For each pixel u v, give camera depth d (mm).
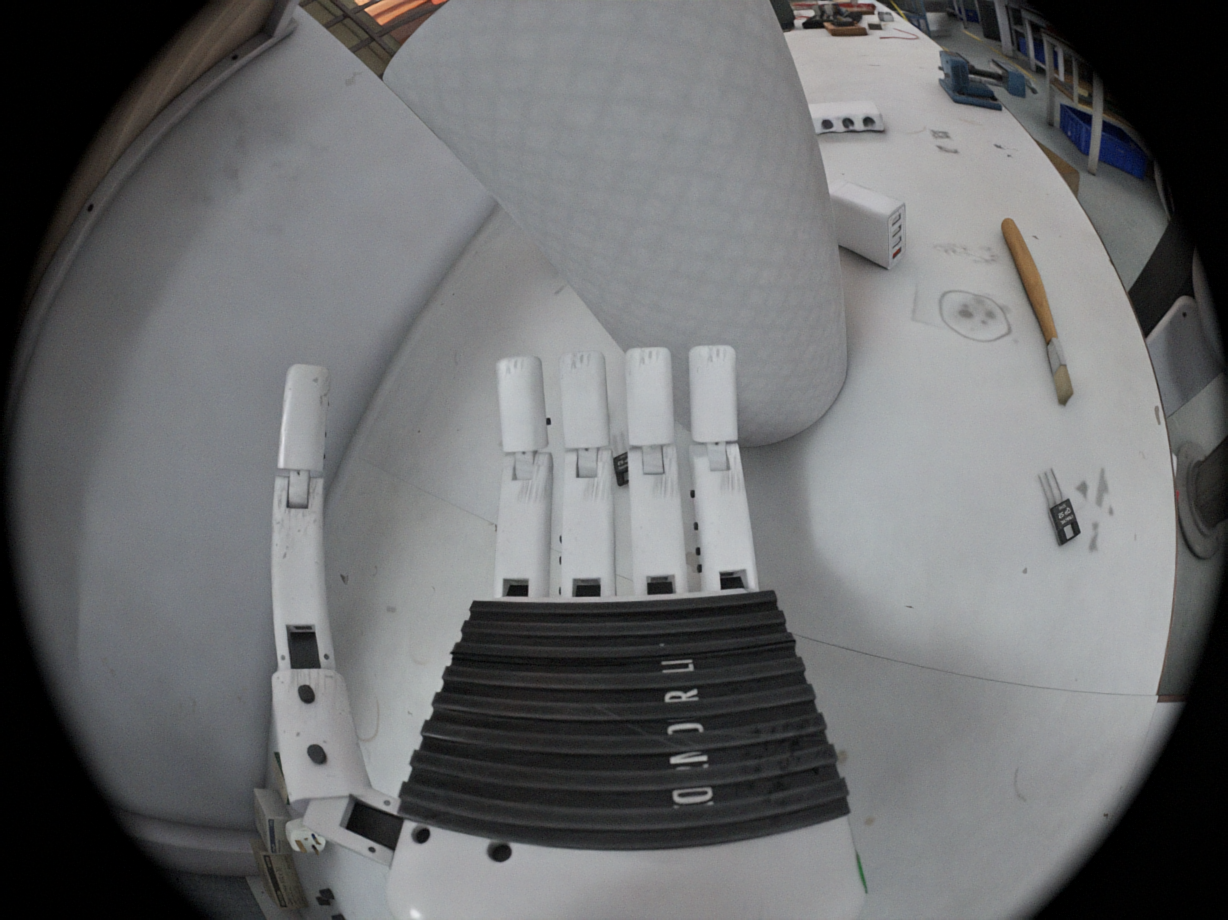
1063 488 116
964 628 127
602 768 53
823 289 135
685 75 62
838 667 152
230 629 349
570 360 116
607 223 102
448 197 534
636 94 65
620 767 53
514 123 73
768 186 92
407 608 302
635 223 101
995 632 117
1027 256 142
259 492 392
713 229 101
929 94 255
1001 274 167
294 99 260
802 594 175
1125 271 476
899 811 103
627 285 126
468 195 562
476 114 72
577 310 346
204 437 316
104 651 151
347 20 268
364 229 440
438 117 76
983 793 82
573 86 63
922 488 163
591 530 114
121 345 187
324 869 221
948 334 179
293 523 79
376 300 490
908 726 122
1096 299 116
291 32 179
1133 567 72
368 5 249
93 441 167
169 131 126
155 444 254
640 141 77
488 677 70
